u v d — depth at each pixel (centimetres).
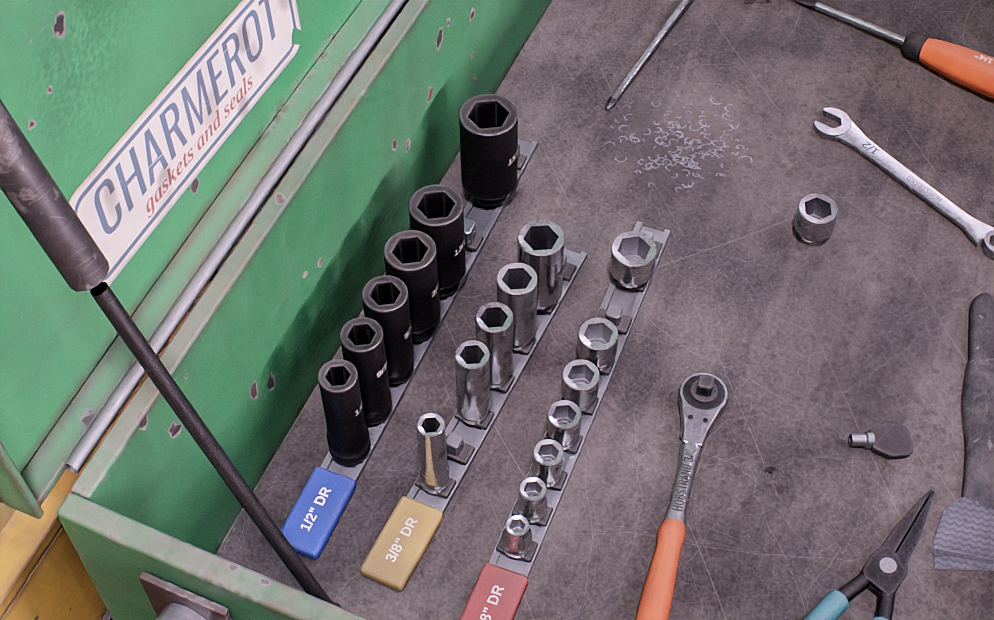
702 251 97.6
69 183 65.1
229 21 74.4
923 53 107.5
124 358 71.4
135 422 69.4
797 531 84.3
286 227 79.1
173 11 69.3
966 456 86.8
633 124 105.1
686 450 86.2
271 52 79.5
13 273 62.9
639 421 89.2
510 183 97.2
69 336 68.4
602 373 90.7
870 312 94.4
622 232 98.7
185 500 77.5
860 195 100.8
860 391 90.5
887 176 101.9
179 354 71.9
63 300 67.2
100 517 66.1
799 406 89.8
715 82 107.8
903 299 95.0
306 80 83.8
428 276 86.9
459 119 93.6
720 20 112.2
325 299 88.2
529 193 100.9
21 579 88.3
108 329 71.6
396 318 84.6
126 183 69.5
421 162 97.0
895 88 107.5
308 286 84.9
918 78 108.2
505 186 96.9
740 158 102.7
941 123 105.3
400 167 93.4
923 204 100.3
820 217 97.9
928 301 94.9
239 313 76.7
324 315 88.9
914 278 96.2
